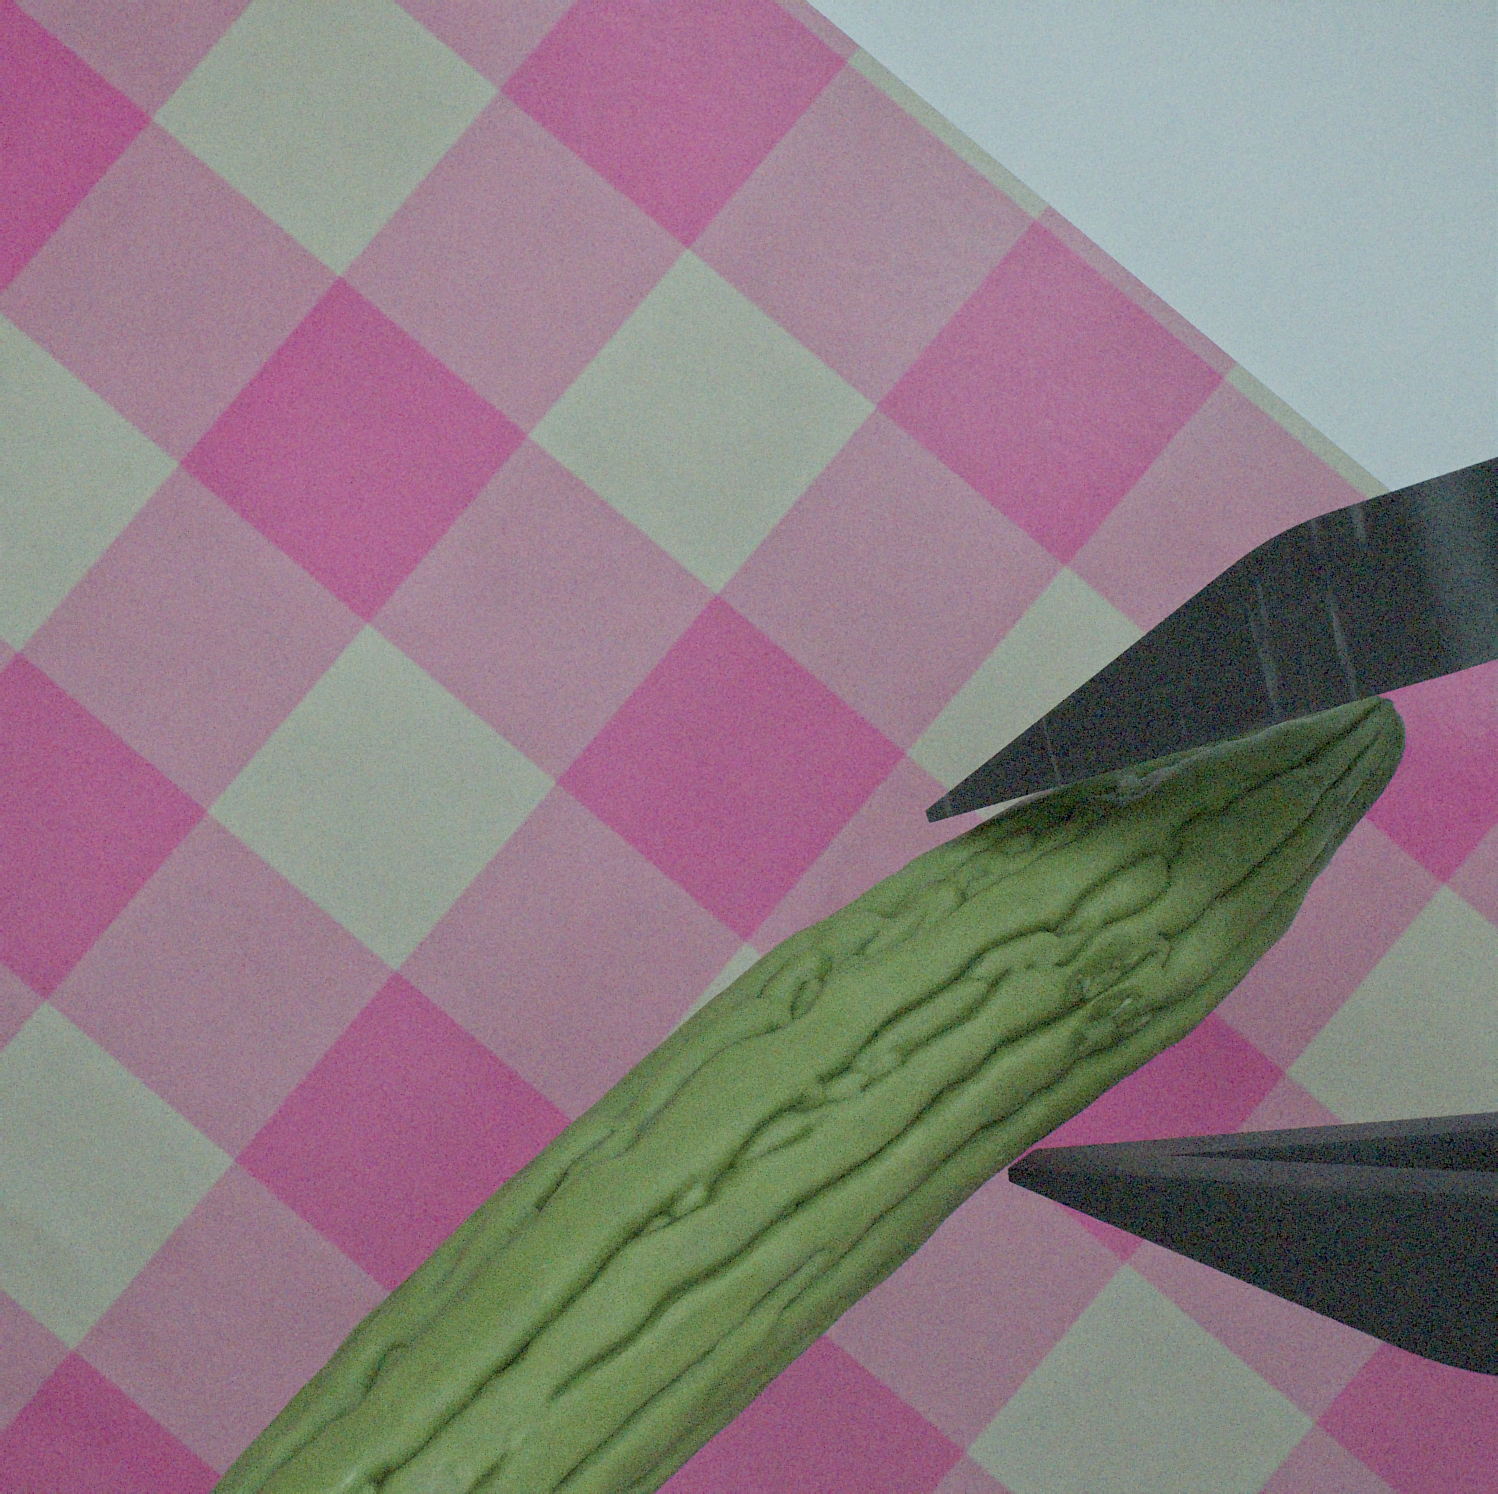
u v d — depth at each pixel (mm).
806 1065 391
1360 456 576
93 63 577
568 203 577
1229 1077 572
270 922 573
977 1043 398
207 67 577
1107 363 576
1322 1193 389
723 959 573
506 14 577
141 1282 571
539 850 573
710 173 577
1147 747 393
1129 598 575
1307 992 573
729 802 574
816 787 574
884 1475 570
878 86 577
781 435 575
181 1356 571
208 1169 572
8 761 574
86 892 573
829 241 576
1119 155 578
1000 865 412
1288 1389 571
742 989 404
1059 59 578
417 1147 572
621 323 576
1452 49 578
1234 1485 570
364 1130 572
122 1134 572
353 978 573
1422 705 574
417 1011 572
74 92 577
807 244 576
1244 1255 397
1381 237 577
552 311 576
